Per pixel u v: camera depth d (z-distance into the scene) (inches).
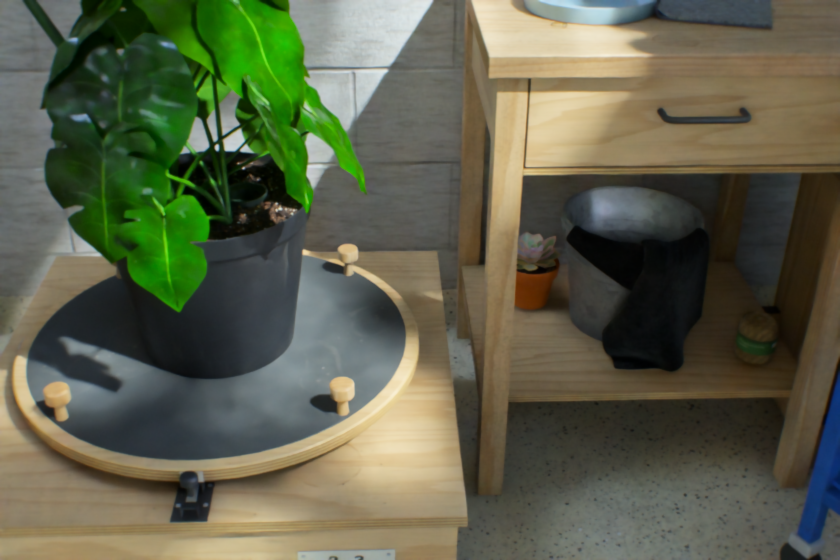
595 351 74.46
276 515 51.71
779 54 55.72
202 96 63.46
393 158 82.40
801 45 57.02
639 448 76.55
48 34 52.24
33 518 51.40
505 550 67.40
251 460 52.62
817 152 59.43
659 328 70.15
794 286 77.44
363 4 75.97
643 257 68.83
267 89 51.80
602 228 79.29
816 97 57.68
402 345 61.77
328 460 55.41
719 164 59.57
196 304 54.97
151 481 53.85
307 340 62.17
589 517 70.14
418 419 58.57
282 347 60.36
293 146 51.24
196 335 56.41
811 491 61.76
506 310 64.12
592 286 73.24
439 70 78.80
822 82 57.24
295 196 49.96
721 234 84.96
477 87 77.57
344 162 53.90
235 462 52.48
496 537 68.42
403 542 53.05
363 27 76.85
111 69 47.32
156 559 52.96
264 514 51.76
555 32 58.84
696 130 58.41
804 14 62.48
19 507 52.08
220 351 57.30
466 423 79.00
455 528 52.70
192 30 49.45
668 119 56.44
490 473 70.92
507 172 59.28
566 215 73.19
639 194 78.13
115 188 48.16
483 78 68.23
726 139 58.77
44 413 55.79
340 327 63.46
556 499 71.67
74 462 55.12
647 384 70.98
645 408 80.81
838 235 62.93
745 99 57.57
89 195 48.81
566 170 59.45
